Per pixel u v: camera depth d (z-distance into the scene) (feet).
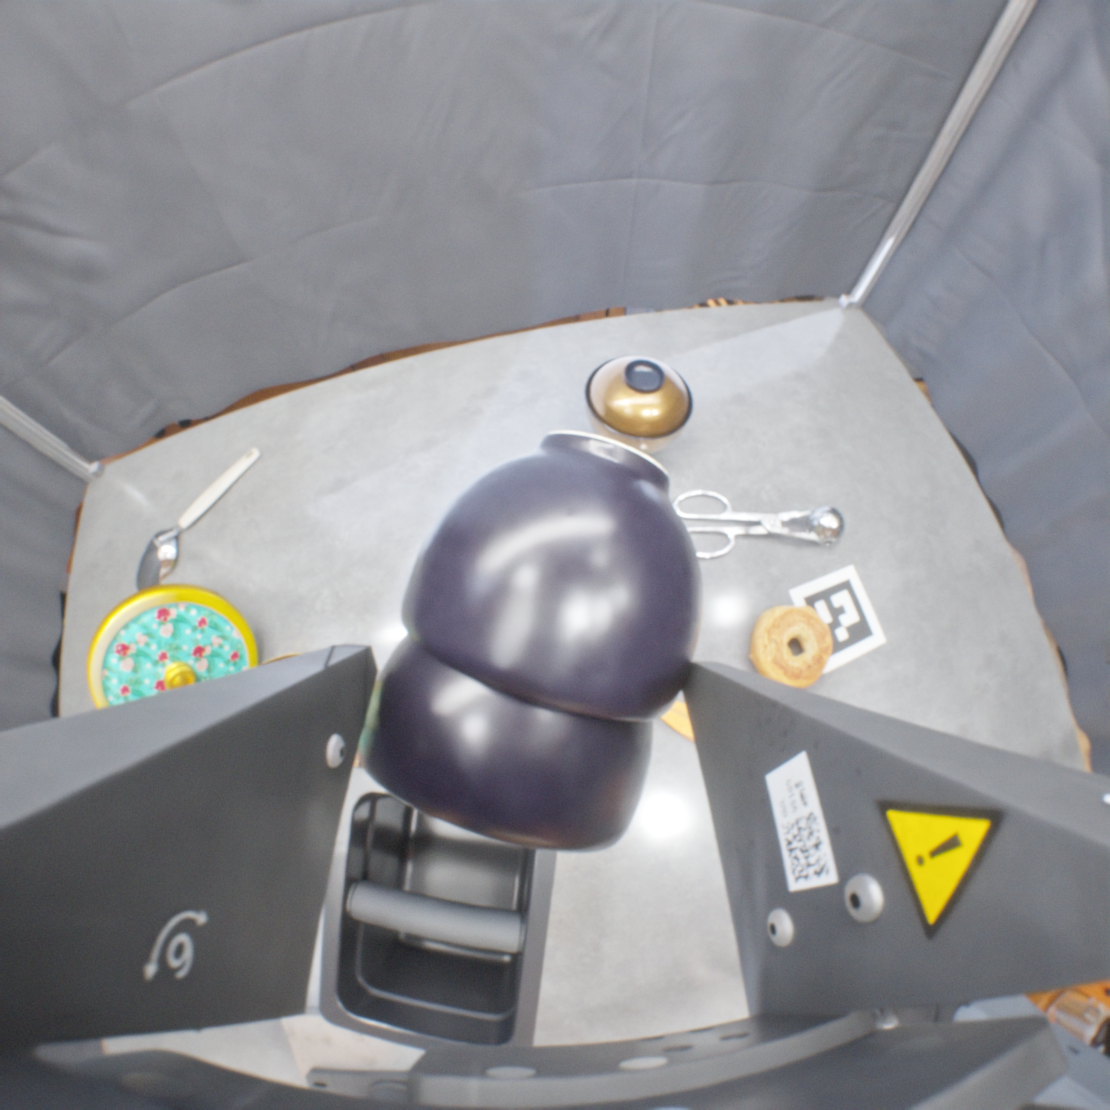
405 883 0.904
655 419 1.351
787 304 2.022
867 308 2.017
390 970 0.720
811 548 1.504
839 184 1.400
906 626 1.388
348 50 0.733
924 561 1.484
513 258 1.546
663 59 0.932
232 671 1.202
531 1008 0.569
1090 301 0.874
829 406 1.759
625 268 1.752
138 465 1.655
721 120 1.111
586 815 0.261
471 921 0.652
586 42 0.859
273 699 0.164
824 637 1.291
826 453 1.662
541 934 0.629
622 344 1.861
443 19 0.715
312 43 0.682
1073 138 0.674
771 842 0.191
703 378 1.793
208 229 1.037
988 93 0.847
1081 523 1.153
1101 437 1.001
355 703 0.271
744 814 0.222
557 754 0.260
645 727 0.315
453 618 0.274
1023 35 0.611
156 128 0.685
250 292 1.316
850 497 1.586
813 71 0.945
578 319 2.752
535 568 0.266
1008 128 0.872
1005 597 1.420
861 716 0.177
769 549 1.502
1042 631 1.356
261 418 1.728
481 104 0.976
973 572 1.465
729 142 1.196
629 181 1.361
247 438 1.689
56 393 1.216
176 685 1.011
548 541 0.271
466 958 0.826
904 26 0.737
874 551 1.500
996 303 1.300
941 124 1.061
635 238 1.609
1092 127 0.604
